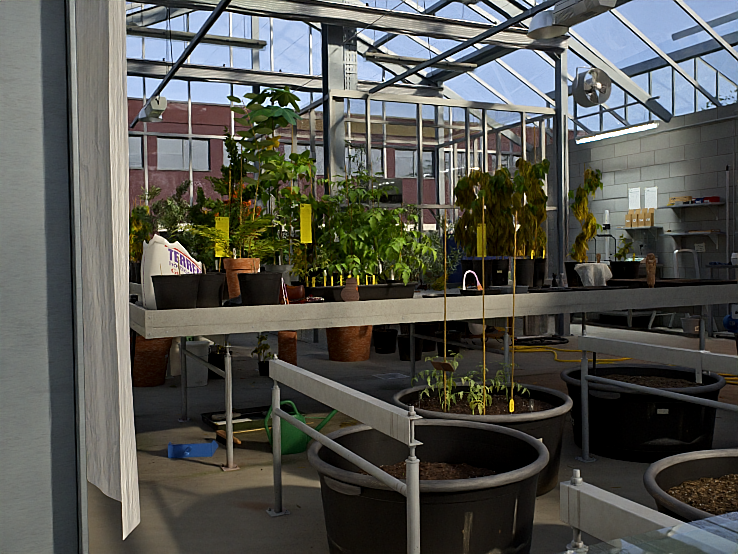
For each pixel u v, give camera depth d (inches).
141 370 228.91
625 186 409.87
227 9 276.74
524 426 117.57
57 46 40.58
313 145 327.00
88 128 54.75
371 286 175.78
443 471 107.79
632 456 140.15
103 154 53.61
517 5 339.73
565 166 349.91
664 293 181.70
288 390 220.64
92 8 54.51
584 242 204.74
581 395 142.10
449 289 224.70
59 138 40.68
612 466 137.70
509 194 220.20
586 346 140.18
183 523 111.70
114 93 46.09
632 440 139.69
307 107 328.85
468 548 85.12
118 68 46.69
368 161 309.49
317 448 98.97
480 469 108.30
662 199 386.11
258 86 406.50
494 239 218.30
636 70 422.68
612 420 141.35
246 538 105.37
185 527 110.04
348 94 305.11
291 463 143.05
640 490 123.69
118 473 54.06
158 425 177.27
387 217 185.88
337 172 306.36
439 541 84.47
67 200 40.90
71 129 38.99
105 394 54.66
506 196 218.70
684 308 197.57
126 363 48.04
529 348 306.14
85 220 55.60
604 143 424.04
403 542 85.06
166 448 155.78
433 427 113.12
